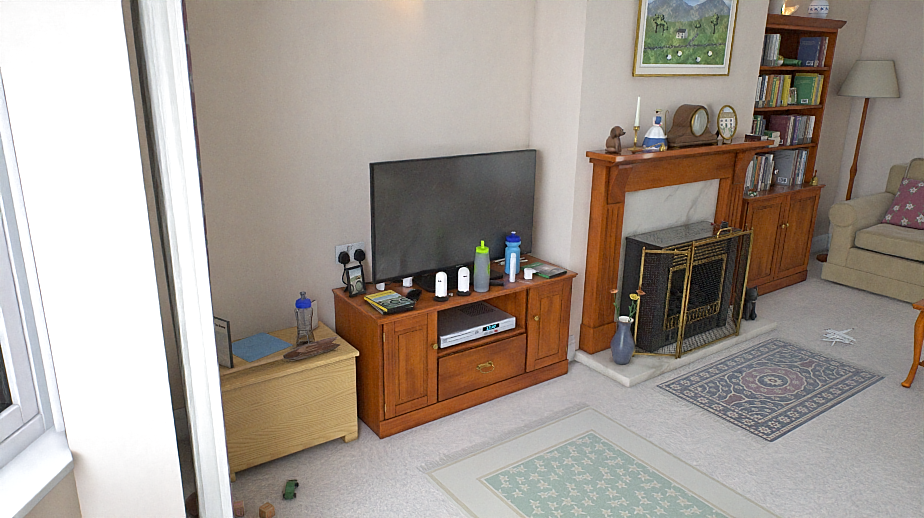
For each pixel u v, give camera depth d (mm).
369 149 2967
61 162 1513
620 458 2698
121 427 1741
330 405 2684
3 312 1590
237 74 2554
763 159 4397
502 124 3374
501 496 2451
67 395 1644
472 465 2634
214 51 2485
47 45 1443
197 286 1696
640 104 3415
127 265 1650
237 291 2770
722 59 3692
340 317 2965
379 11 2831
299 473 2573
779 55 4620
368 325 2735
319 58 2728
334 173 2896
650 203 3636
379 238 2805
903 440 2876
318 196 2878
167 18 1502
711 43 3600
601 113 3264
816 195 4734
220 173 2609
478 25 3142
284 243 2840
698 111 3454
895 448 2815
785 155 4660
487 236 3154
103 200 1583
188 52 1566
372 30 2834
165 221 1811
